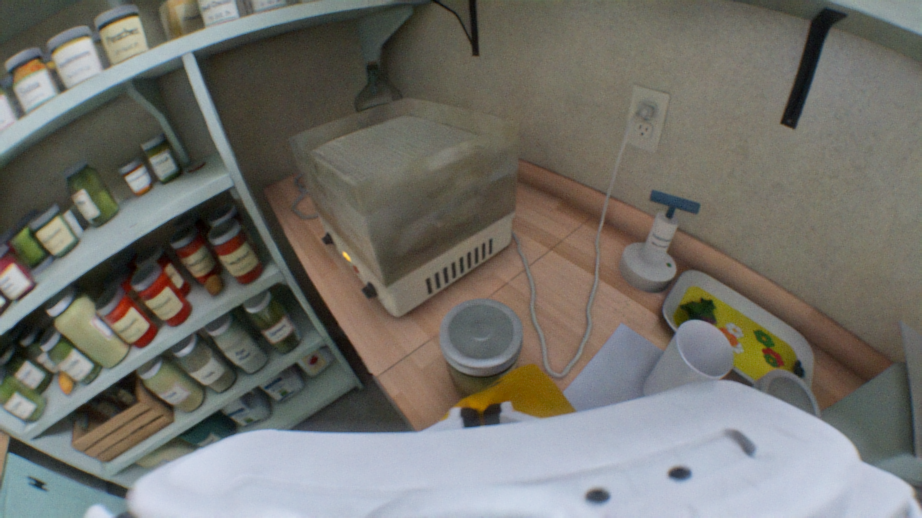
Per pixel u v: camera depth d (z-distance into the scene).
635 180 0.542
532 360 0.412
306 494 0.067
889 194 0.179
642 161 0.510
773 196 0.336
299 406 1.143
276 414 1.114
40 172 0.431
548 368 0.393
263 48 0.724
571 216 0.655
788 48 0.225
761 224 0.369
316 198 0.536
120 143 0.576
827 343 0.304
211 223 0.723
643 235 0.567
